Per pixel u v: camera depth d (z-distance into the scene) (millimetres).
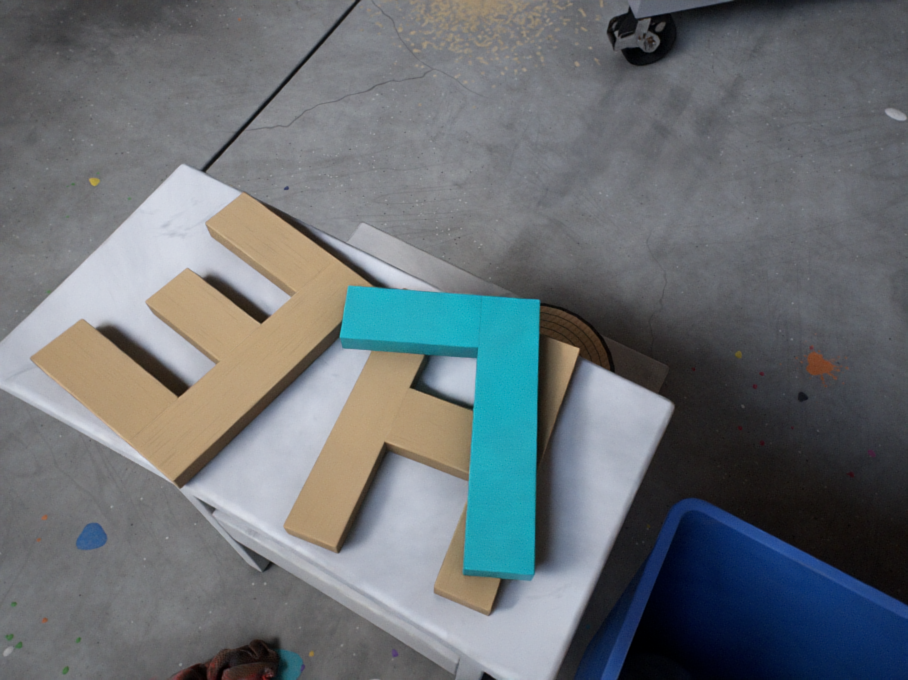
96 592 753
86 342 370
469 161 1018
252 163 1008
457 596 318
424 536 341
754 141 1040
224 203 426
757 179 1010
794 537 791
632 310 914
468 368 381
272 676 708
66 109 1040
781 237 967
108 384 360
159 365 378
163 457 344
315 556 337
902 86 1086
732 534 434
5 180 982
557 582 333
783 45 1123
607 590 761
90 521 785
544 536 342
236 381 362
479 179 1004
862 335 903
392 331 363
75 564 765
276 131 1035
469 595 318
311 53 1111
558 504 349
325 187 993
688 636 591
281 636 736
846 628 451
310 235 417
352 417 354
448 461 345
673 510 431
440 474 354
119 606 748
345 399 372
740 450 833
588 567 336
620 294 924
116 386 360
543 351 373
